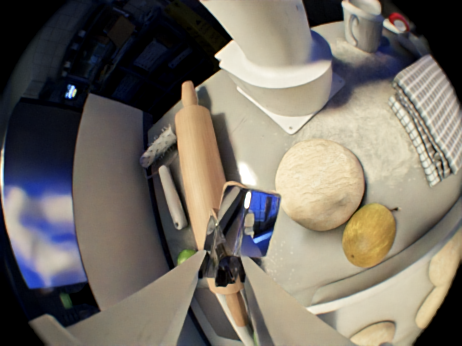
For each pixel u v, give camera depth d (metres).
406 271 0.053
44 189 0.125
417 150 0.084
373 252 0.082
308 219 0.143
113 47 0.999
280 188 0.165
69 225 0.158
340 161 0.125
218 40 0.941
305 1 0.541
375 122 0.129
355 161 0.123
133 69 1.194
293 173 0.149
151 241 0.298
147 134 0.393
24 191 0.082
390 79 0.100
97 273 0.167
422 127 0.064
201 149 0.201
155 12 0.696
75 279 0.126
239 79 0.156
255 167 0.217
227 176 0.239
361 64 0.126
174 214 0.263
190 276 0.051
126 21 0.693
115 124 0.302
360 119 0.142
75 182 0.188
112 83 1.484
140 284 0.228
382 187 0.127
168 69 1.314
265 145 0.211
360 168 0.122
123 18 0.649
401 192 0.109
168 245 0.305
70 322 0.718
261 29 0.074
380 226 0.086
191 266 0.062
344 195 0.120
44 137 0.130
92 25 2.148
